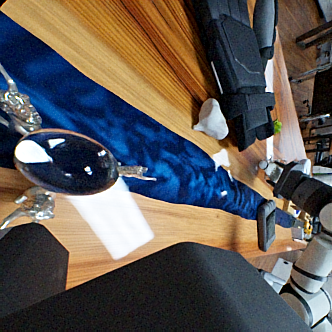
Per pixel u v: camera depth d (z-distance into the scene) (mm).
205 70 308
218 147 366
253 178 538
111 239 220
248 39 307
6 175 150
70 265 192
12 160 151
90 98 186
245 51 298
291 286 397
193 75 288
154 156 249
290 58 2451
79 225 192
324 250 347
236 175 447
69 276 194
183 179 298
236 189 458
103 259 217
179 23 257
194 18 276
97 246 209
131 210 233
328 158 3457
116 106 205
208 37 267
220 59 270
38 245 54
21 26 144
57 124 169
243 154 461
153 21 228
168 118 259
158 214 268
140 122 228
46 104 162
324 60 3580
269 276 1133
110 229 217
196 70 292
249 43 310
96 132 193
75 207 187
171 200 284
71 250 191
